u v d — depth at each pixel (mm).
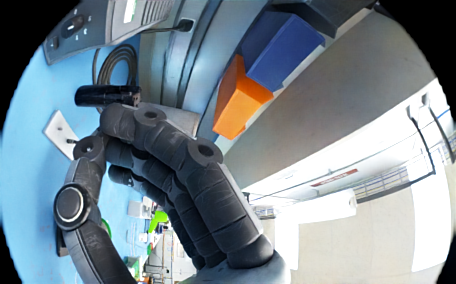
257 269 51
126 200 386
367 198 449
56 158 66
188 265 4772
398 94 58
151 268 4077
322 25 57
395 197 659
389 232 641
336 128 204
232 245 57
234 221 60
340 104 189
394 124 301
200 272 74
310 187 1440
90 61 60
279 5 73
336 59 168
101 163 66
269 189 1542
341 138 194
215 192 63
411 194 445
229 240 58
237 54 222
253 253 56
